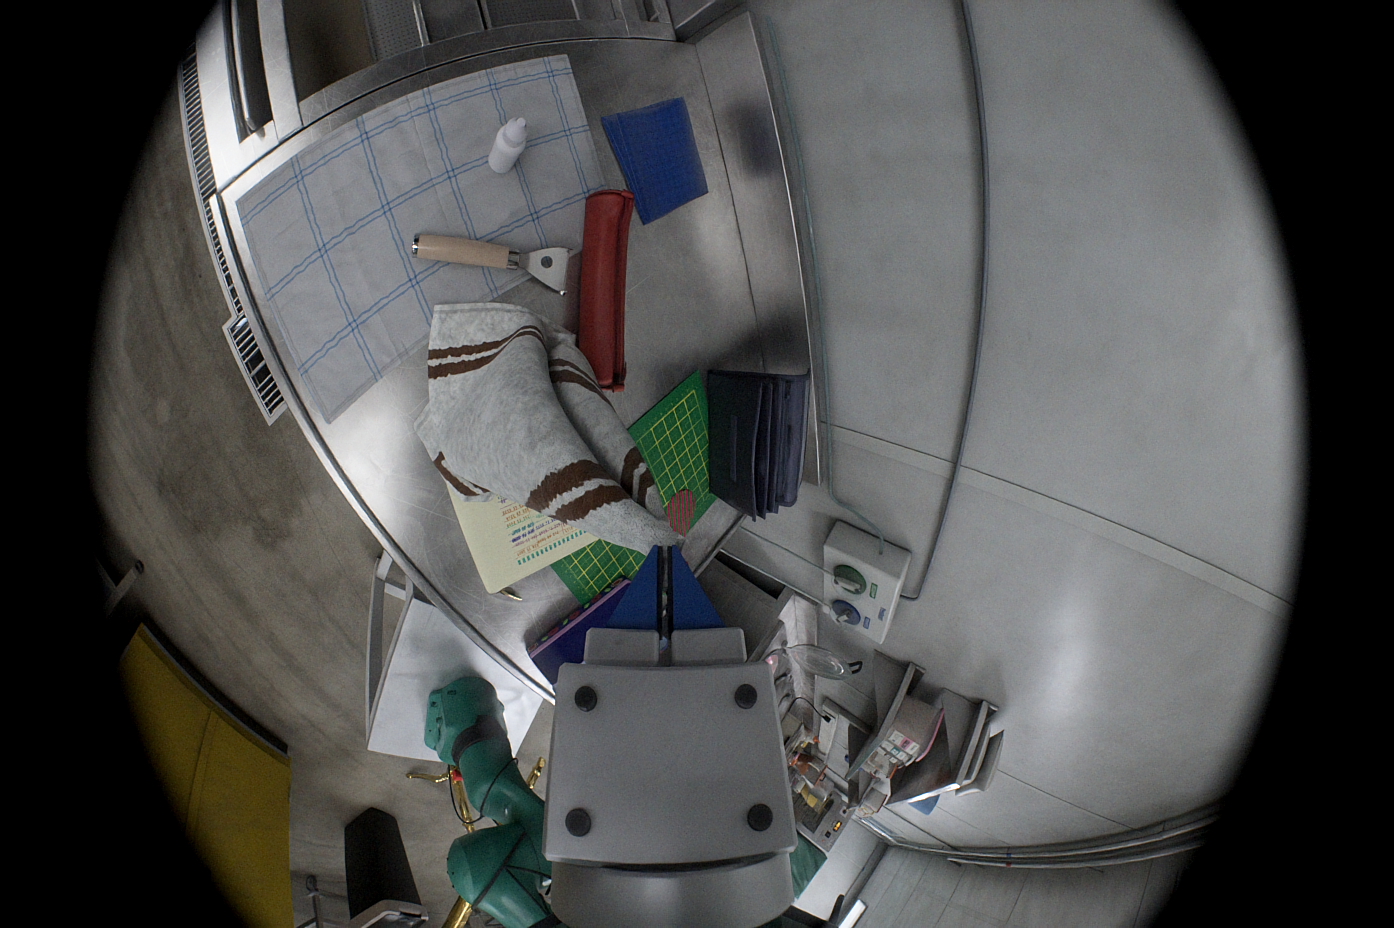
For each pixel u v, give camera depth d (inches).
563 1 11.90
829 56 12.06
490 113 9.96
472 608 14.78
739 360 25.58
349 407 9.22
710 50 15.11
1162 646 8.05
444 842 43.22
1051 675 18.15
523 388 8.96
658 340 19.88
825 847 95.37
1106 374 9.45
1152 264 5.40
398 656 16.77
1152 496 8.40
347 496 9.43
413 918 18.81
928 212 13.68
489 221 11.66
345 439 9.28
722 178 20.13
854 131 13.93
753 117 16.55
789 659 53.86
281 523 22.87
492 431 8.77
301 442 24.45
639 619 4.44
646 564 5.13
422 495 12.21
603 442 8.41
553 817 2.10
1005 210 10.56
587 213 13.83
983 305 13.47
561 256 14.10
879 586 27.25
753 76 14.80
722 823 2.24
